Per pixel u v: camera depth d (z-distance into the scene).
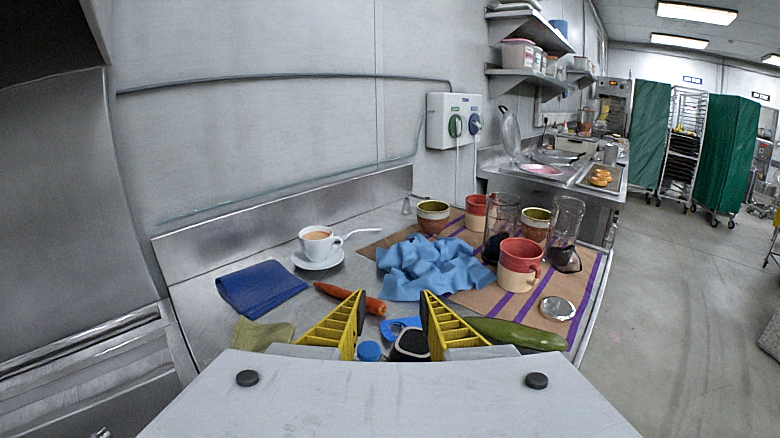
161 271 0.531
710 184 2.659
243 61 0.576
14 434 0.188
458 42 1.121
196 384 0.060
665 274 1.889
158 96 0.467
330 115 0.787
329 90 0.762
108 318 0.425
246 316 0.479
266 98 0.643
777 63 2.308
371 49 0.823
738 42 2.560
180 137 0.524
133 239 0.451
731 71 3.471
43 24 0.225
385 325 0.459
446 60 1.092
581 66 2.427
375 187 0.953
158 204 0.520
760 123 4.031
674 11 2.517
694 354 1.103
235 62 0.564
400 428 0.053
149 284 0.487
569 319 0.446
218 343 0.418
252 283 0.557
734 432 0.595
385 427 0.053
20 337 0.275
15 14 0.182
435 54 1.036
